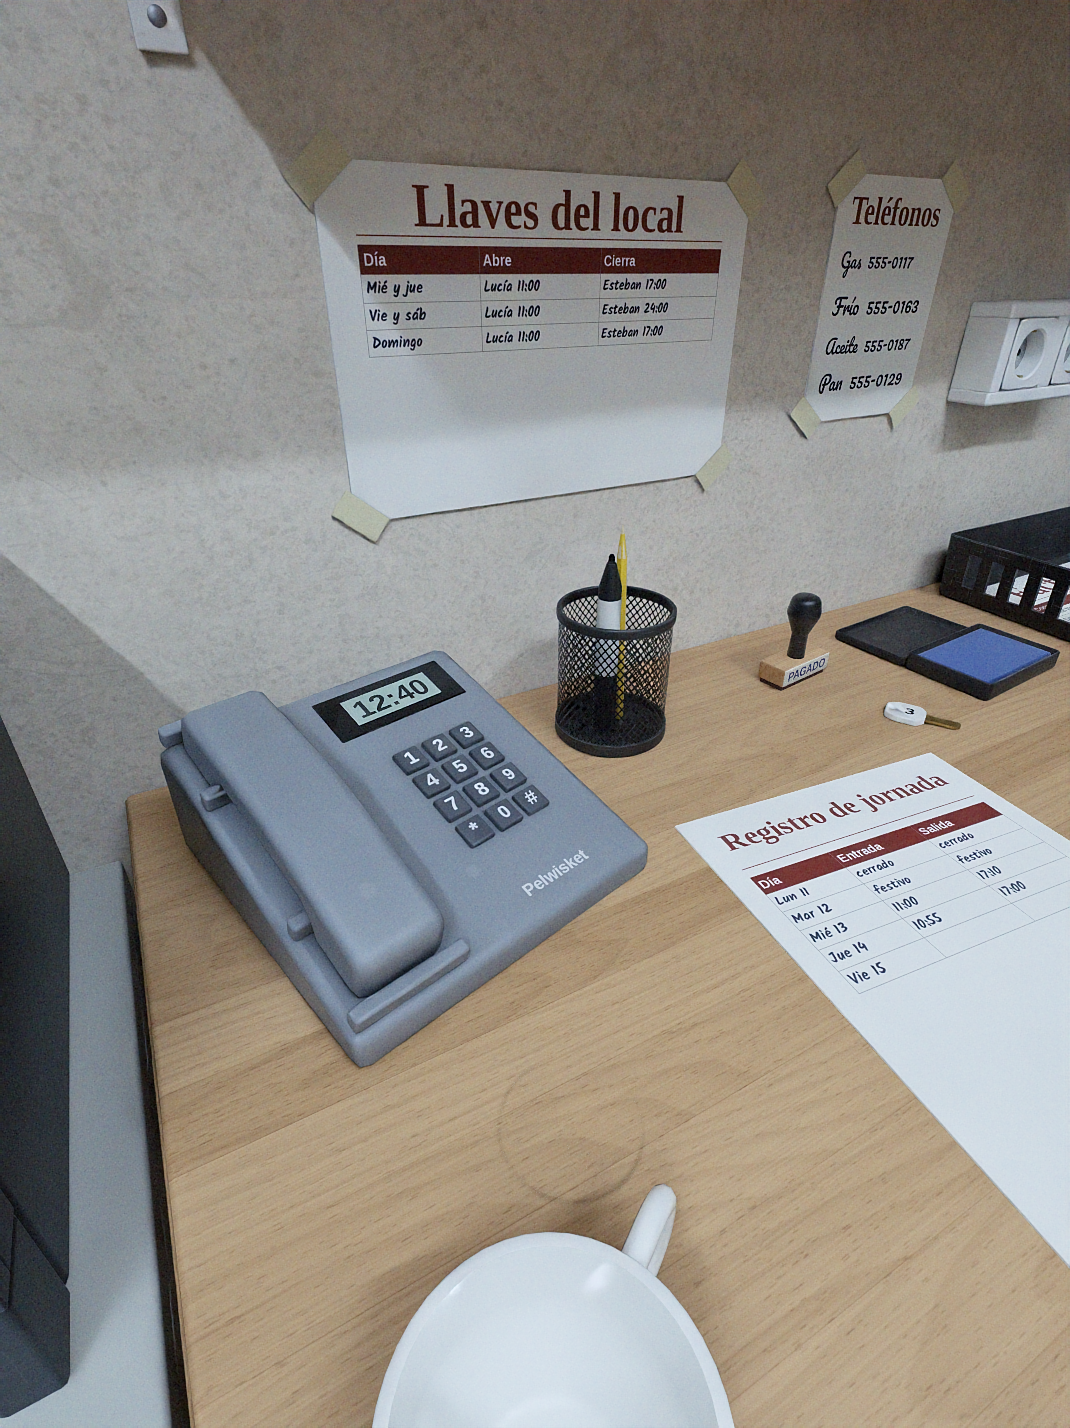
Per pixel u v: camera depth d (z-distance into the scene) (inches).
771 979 14.04
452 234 16.81
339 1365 9.09
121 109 13.38
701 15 17.33
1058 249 26.54
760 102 18.94
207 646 18.45
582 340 19.43
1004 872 16.45
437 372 18.03
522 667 23.48
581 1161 11.17
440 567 20.54
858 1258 10.06
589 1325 8.61
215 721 14.79
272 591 18.61
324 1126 11.64
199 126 13.99
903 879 16.27
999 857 16.87
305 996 13.31
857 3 18.98
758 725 21.92
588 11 16.19
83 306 14.37
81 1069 14.60
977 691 23.12
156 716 18.63
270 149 14.65
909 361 25.39
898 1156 11.22
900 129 21.24
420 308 17.20
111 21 12.83
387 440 18.19
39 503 15.46
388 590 20.10
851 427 25.62
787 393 23.61
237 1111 11.86
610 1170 11.06
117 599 16.99
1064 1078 12.24
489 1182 10.92
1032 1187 10.79
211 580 17.79
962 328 26.03
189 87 13.68
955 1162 11.14
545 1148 11.34
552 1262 8.26
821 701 23.13
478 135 16.26
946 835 17.54
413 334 17.38
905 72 20.51
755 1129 11.58
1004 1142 11.35
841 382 24.36
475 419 19.02
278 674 19.68
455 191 16.45
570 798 16.78
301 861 12.68
